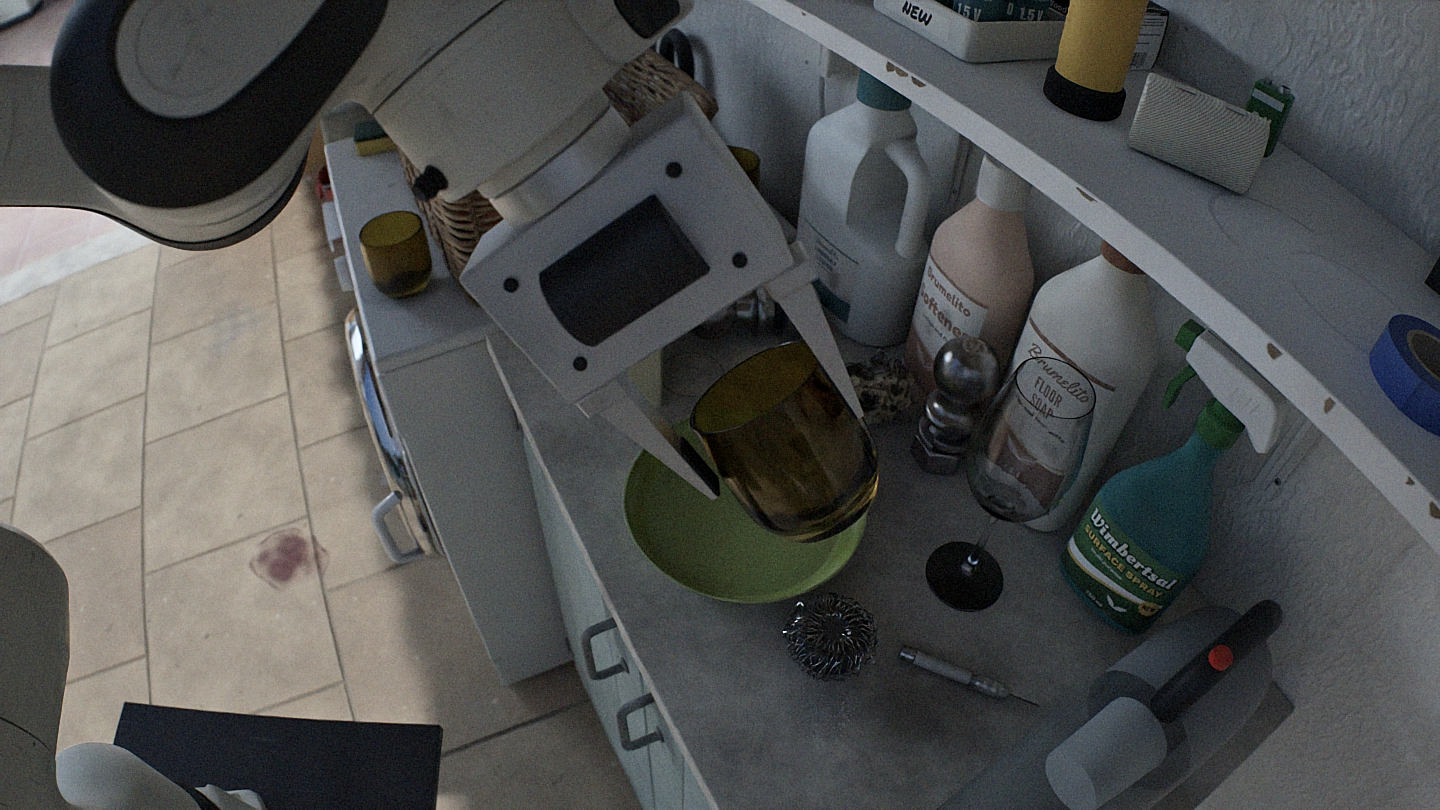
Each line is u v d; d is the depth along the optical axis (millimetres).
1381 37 343
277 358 2079
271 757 607
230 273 2360
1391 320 277
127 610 1515
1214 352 457
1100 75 404
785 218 1141
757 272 312
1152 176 381
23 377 2023
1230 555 599
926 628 622
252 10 189
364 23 216
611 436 755
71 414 1917
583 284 296
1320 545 507
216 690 1412
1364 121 379
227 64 189
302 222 2553
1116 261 511
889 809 522
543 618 1345
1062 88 421
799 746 555
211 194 208
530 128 258
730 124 1192
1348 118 389
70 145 182
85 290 2324
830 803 526
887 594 644
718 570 651
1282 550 544
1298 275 327
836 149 745
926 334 737
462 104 250
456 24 237
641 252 289
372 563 1645
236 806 518
